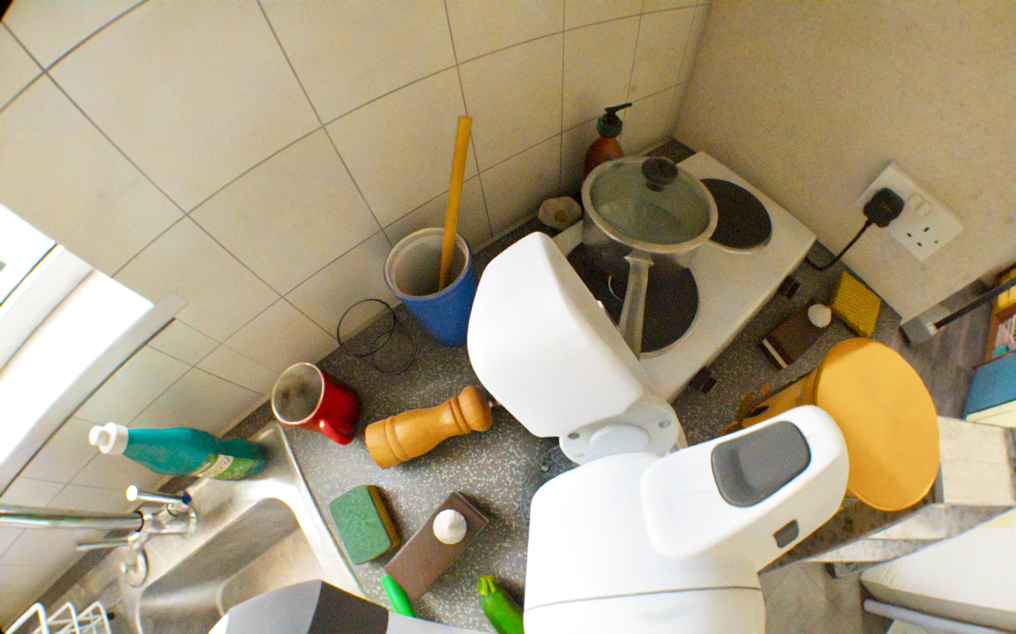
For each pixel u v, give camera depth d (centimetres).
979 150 24.7
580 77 40.6
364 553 32.5
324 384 35.2
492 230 53.8
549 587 9.1
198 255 25.0
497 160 43.3
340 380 40.9
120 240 18.7
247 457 36.1
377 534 33.5
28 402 19.1
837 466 7.8
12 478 17.3
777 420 9.4
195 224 23.1
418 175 37.1
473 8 25.8
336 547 34.8
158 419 31.5
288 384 37.1
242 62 17.7
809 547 73.6
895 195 35.4
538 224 56.8
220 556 38.1
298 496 37.6
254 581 44.3
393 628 9.7
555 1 29.7
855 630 82.9
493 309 13.5
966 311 105.4
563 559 9.5
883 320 46.2
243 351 36.0
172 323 26.7
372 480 39.0
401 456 36.3
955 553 64.4
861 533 58.2
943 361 129.9
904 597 72.5
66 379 20.4
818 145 44.2
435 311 37.3
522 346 12.3
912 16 22.6
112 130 13.9
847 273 50.8
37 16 6.4
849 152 40.6
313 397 41.9
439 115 32.9
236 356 35.7
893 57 27.6
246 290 31.3
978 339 133.8
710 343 37.9
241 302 31.8
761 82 45.4
